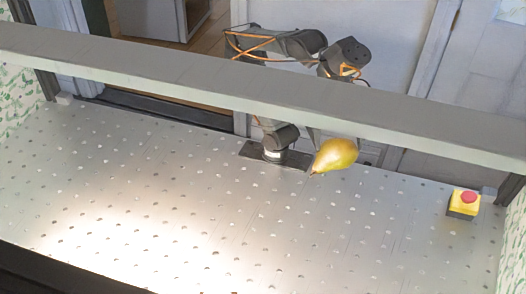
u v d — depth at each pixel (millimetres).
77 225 1279
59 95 1598
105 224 1283
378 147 2463
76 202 1332
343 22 1959
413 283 1167
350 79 1037
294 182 1392
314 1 1927
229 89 297
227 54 1257
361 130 283
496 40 1773
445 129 275
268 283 1169
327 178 1403
